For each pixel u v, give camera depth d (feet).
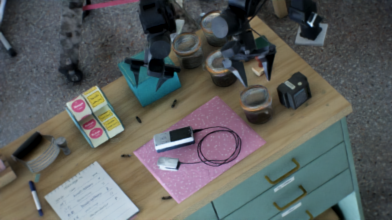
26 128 14.356
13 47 15.583
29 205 9.464
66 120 10.084
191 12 15.143
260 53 8.831
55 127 10.056
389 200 12.101
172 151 9.482
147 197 9.192
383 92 13.230
